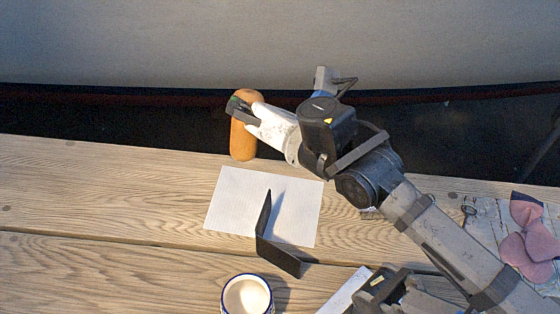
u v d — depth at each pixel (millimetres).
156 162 1112
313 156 657
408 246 1002
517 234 1019
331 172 623
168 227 1013
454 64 1395
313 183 1090
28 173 1084
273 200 1060
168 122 4075
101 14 1163
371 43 1264
